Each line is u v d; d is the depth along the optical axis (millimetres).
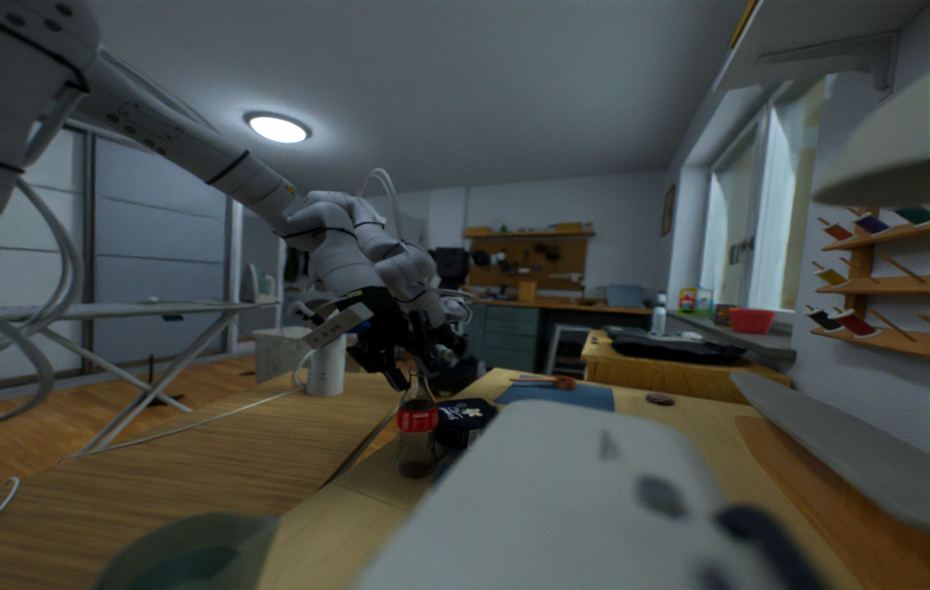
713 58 1511
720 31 1355
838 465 313
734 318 1034
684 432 555
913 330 458
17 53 228
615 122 2121
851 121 624
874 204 173
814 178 723
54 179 2066
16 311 955
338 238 449
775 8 502
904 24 522
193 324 2805
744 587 89
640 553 99
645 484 123
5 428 1596
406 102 1987
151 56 1660
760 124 1443
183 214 2669
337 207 477
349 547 288
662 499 116
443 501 121
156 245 2528
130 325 2431
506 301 2864
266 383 1009
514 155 2721
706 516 116
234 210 2999
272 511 460
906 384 461
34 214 2007
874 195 171
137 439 641
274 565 267
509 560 94
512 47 1494
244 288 1620
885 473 296
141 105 327
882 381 500
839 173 138
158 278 2558
